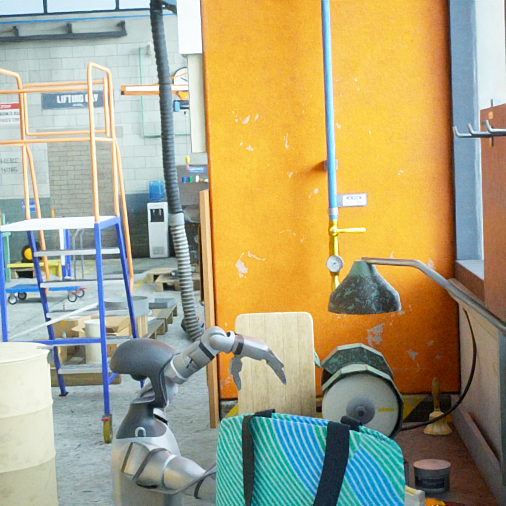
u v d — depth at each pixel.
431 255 3.479
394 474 1.766
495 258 2.266
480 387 3.103
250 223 3.497
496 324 2.043
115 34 19.211
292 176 3.478
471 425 2.936
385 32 3.428
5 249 16.385
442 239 3.473
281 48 3.447
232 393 3.544
